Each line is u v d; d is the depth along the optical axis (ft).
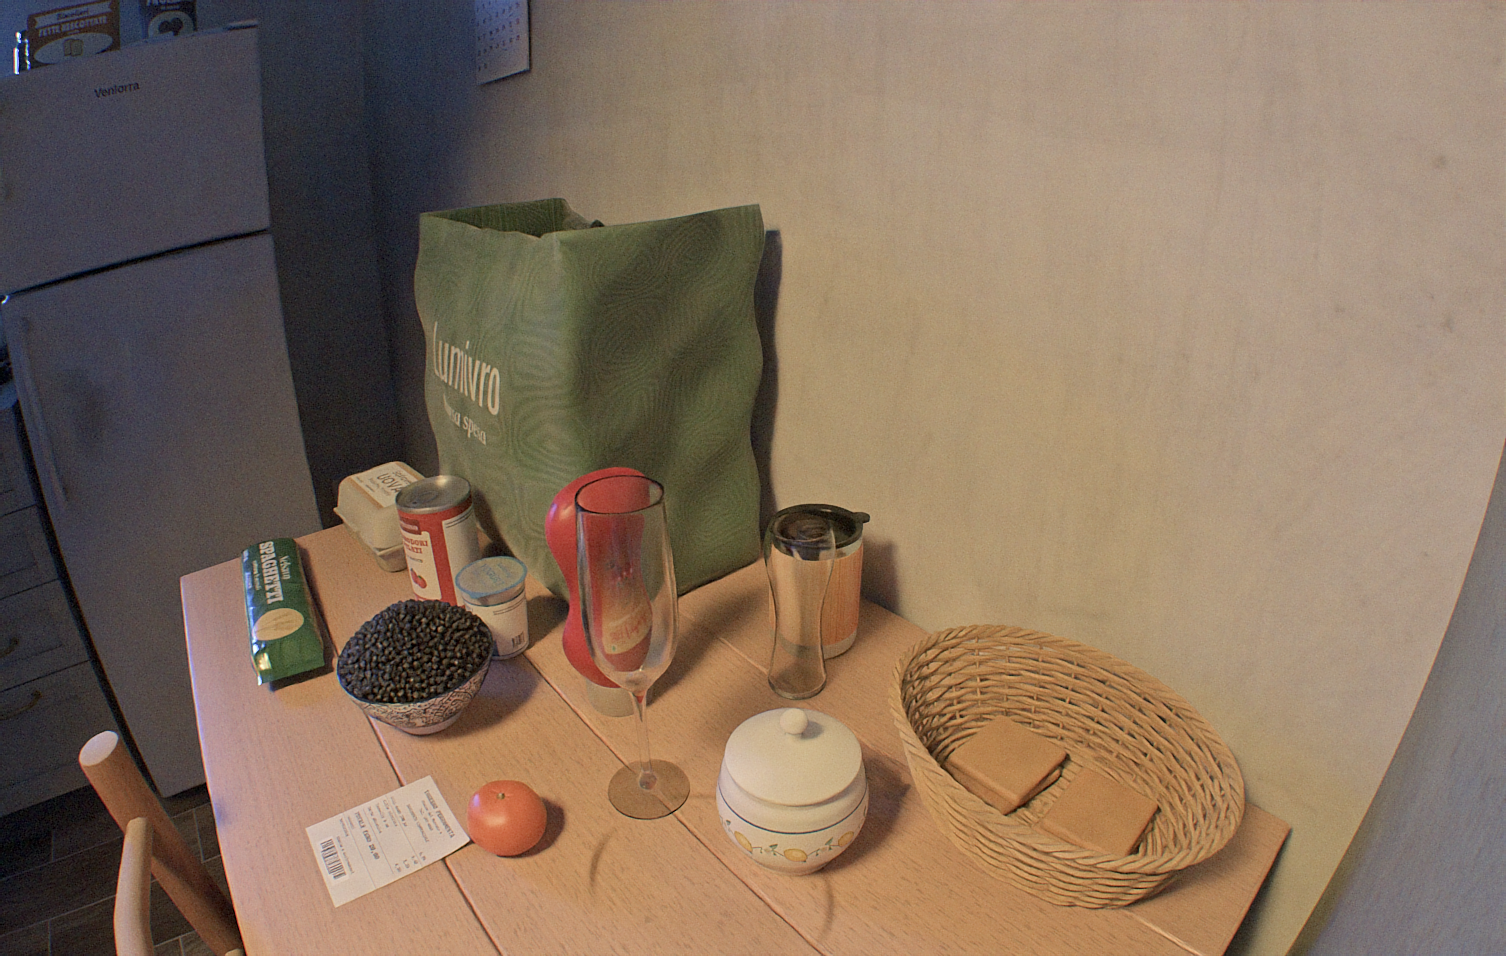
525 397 2.126
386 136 5.409
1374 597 1.301
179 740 4.345
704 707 2.010
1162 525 1.681
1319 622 1.412
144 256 3.695
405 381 6.397
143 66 3.188
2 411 3.135
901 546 2.346
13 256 2.975
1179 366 1.550
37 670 3.616
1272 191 1.285
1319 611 1.408
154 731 4.204
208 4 4.601
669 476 2.404
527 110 3.527
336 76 5.540
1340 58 1.092
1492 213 0.950
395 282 5.967
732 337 2.375
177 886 1.352
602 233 1.917
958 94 1.792
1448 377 1.096
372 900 1.385
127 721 4.058
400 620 1.805
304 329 6.041
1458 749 0.628
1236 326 1.424
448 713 1.793
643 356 2.191
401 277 5.806
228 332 4.032
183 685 4.307
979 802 1.372
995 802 1.617
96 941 3.272
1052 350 1.793
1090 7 1.468
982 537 2.104
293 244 5.767
